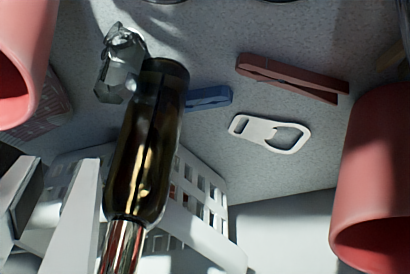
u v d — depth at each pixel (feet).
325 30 1.029
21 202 0.653
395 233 1.159
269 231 1.637
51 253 0.558
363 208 0.935
